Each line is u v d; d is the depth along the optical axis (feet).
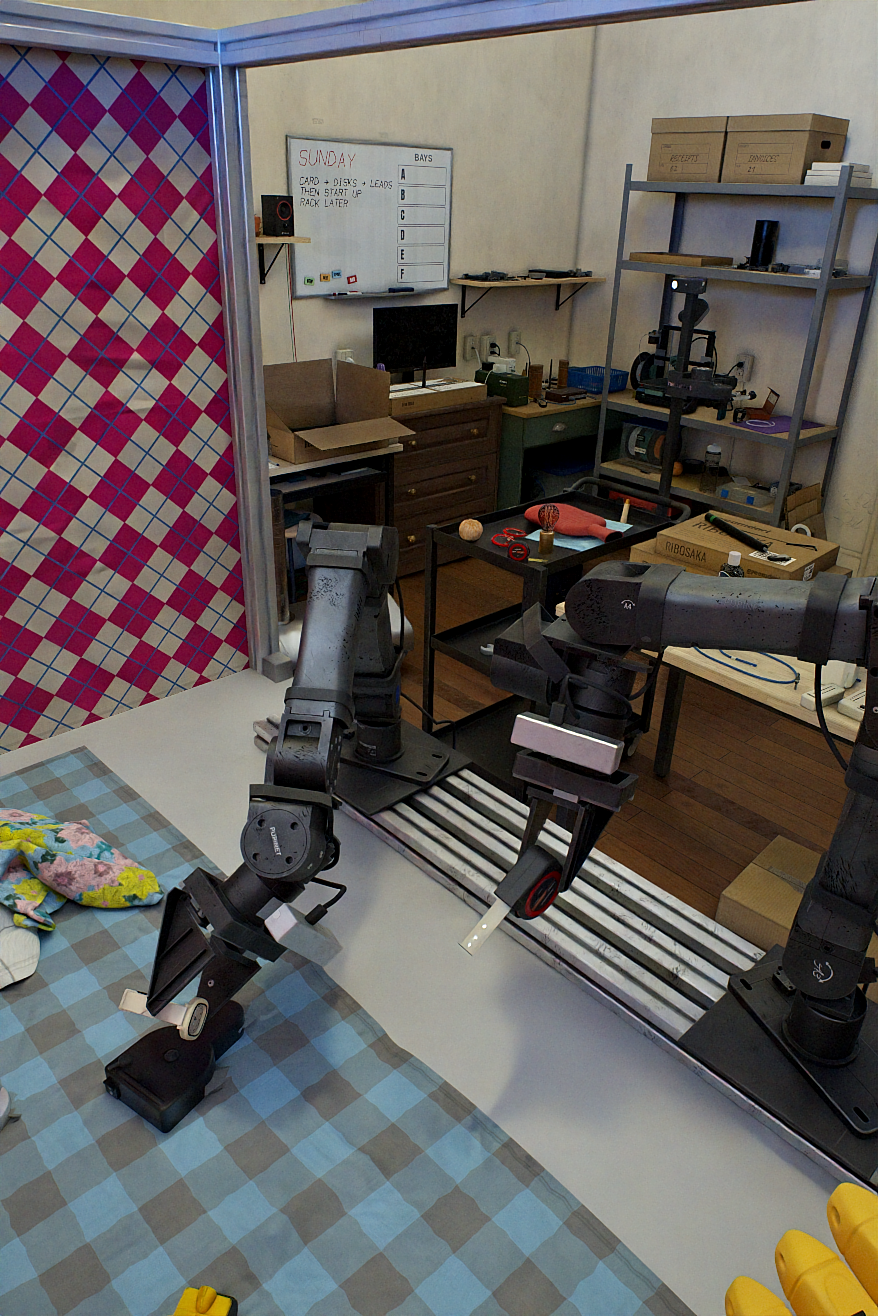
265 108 11.628
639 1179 2.548
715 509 15.986
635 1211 2.465
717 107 13.872
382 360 13.812
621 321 16.261
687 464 15.326
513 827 3.792
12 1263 2.283
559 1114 2.724
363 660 3.634
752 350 14.624
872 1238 1.522
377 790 3.921
